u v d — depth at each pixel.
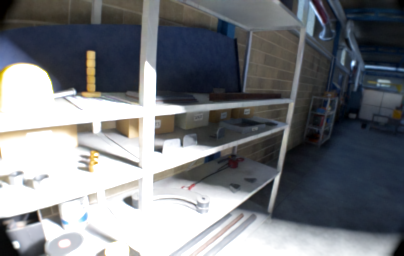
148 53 0.766
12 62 0.835
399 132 8.972
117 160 0.935
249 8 1.675
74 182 0.710
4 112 0.529
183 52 1.667
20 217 1.031
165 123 1.417
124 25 1.284
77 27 1.067
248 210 2.452
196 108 1.037
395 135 8.231
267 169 2.336
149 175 0.903
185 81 1.676
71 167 0.815
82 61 1.093
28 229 0.850
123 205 1.466
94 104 0.769
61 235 0.843
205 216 1.447
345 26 5.699
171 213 1.443
